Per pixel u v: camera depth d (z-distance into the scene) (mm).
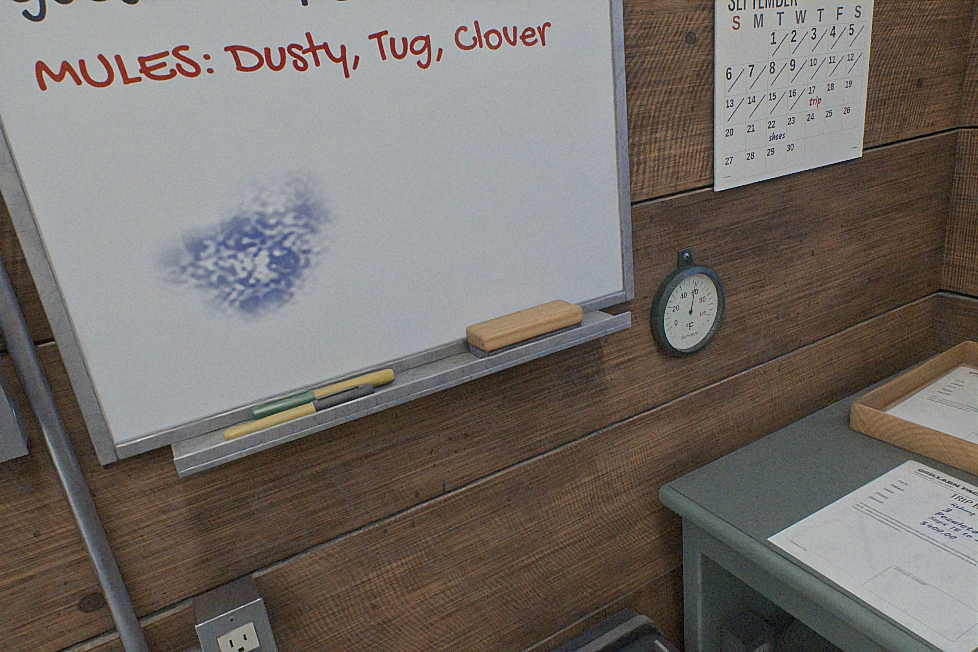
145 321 565
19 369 526
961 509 807
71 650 619
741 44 822
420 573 791
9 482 557
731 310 947
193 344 589
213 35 537
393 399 630
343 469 708
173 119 538
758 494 880
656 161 812
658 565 1010
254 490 665
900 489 855
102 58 505
